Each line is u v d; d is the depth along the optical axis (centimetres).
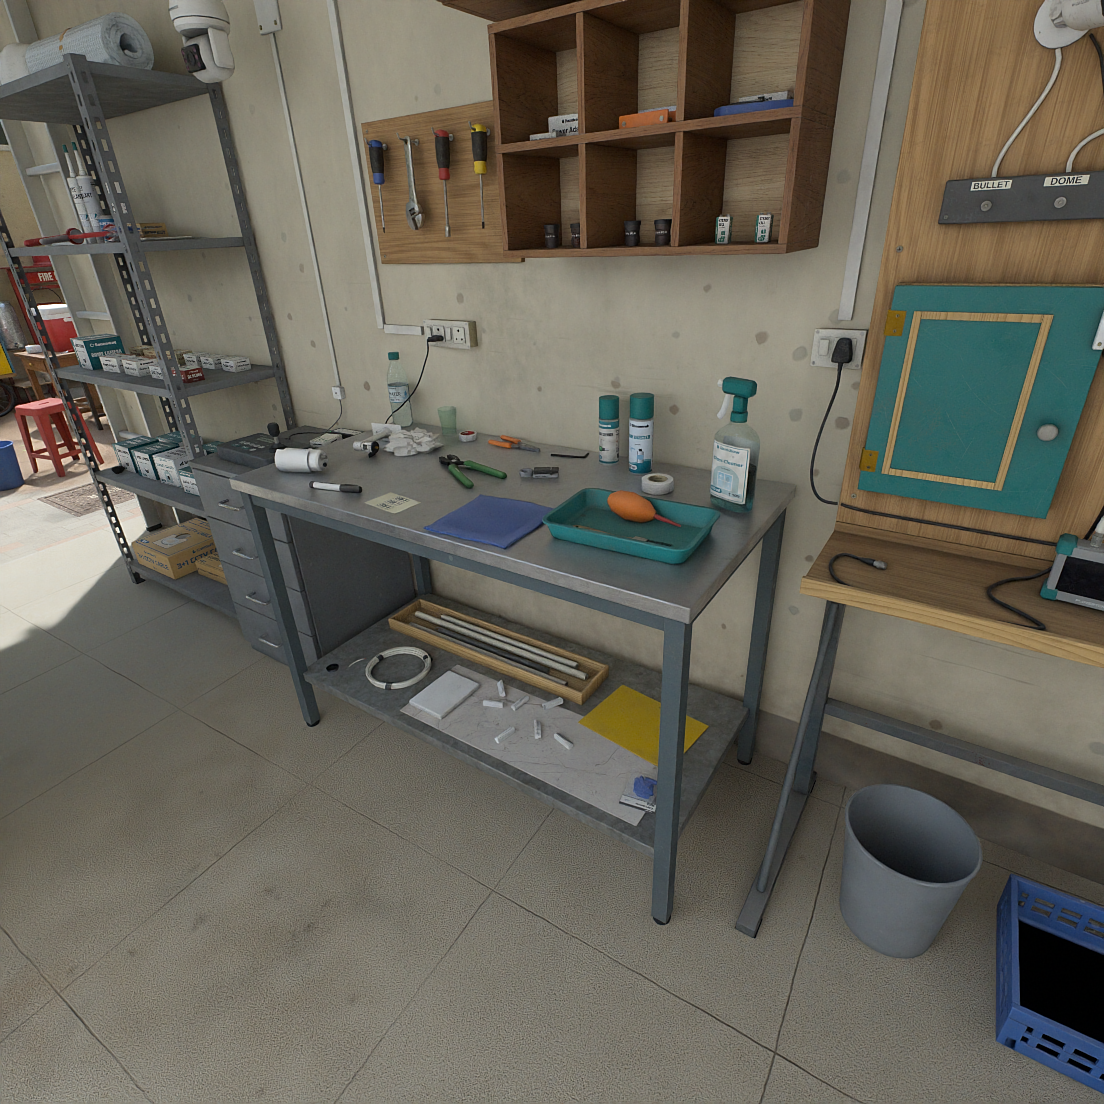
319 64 171.5
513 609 215.7
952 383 105.8
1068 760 136.1
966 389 105.0
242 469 194.3
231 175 201.6
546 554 118.2
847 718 149.2
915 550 122.0
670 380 151.9
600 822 139.5
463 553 124.4
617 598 107.1
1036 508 106.2
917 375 108.1
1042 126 91.4
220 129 196.0
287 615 182.2
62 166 247.4
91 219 232.3
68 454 430.2
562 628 206.2
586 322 158.0
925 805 134.6
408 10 151.4
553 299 160.6
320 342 216.1
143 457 252.7
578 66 114.5
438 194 164.9
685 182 114.1
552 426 176.4
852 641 152.6
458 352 184.5
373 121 167.1
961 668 140.9
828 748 168.3
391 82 161.6
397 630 208.9
